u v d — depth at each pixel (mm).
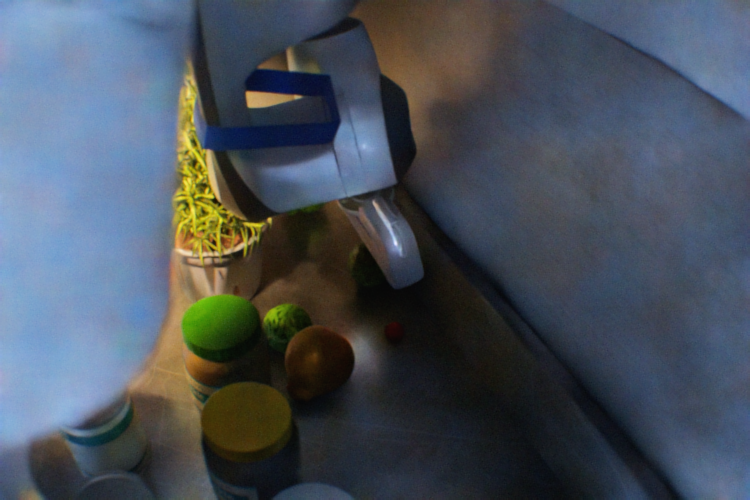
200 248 693
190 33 156
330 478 609
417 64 729
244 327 604
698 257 419
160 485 591
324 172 555
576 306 571
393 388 701
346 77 566
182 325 603
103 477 482
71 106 117
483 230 691
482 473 613
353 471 616
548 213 578
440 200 764
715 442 427
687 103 394
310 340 660
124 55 126
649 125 435
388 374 717
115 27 122
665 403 480
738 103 351
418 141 777
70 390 129
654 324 478
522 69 557
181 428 648
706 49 363
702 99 380
